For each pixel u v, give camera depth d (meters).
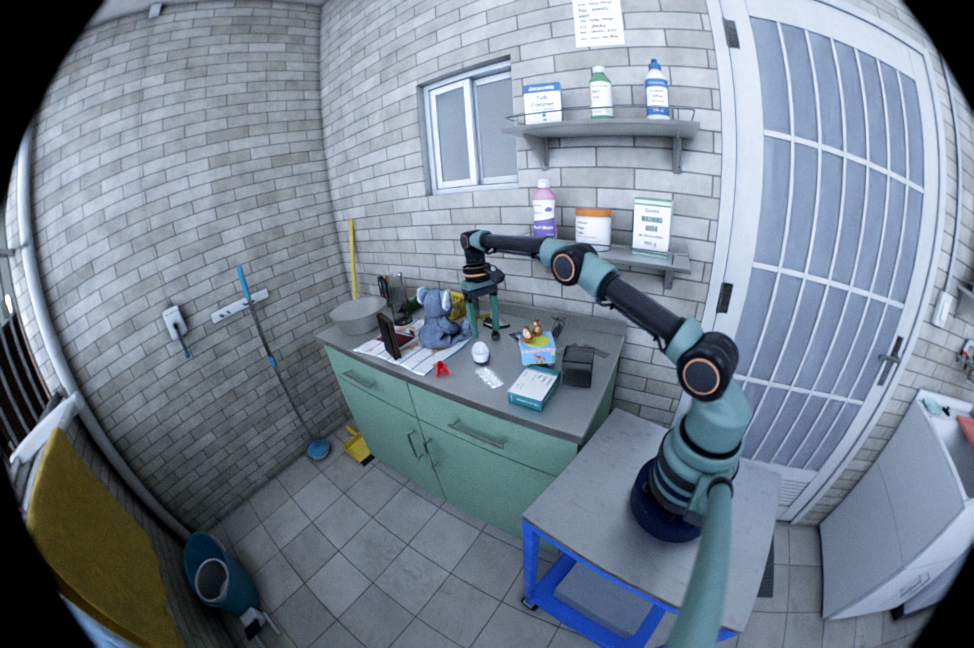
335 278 1.655
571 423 0.653
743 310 0.756
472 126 0.985
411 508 1.300
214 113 0.742
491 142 1.024
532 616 0.819
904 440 0.374
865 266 0.453
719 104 0.533
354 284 1.576
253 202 1.100
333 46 1.005
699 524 0.280
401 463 1.303
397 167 1.168
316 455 1.526
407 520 1.237
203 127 0.724
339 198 1.458
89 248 0.376
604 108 0.569
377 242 1.438
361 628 0.729
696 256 0.763
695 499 0.301
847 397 0.594
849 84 0.251
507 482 0.890
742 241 0.674
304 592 0.817
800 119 0.422
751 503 0.396
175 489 0.801
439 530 1.194
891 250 0.368
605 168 0.791
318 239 1.496
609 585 0.683
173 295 0.826
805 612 0.434
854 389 0.575
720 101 0.528
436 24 0.767
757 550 0.310
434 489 1.244
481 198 1.044
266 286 1.274
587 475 0.540
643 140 0.696
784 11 0.249
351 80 1.062
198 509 0.906
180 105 0.565
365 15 0.844
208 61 0.567
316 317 1.586
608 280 0.419
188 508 0.850
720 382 0.304
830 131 0.376
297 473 1.439
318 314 1.595
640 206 0.698
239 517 1.079
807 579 0.564
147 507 0.610
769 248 0.641
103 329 0.499
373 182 1.277
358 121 1.157
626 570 0.355
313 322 1.573
